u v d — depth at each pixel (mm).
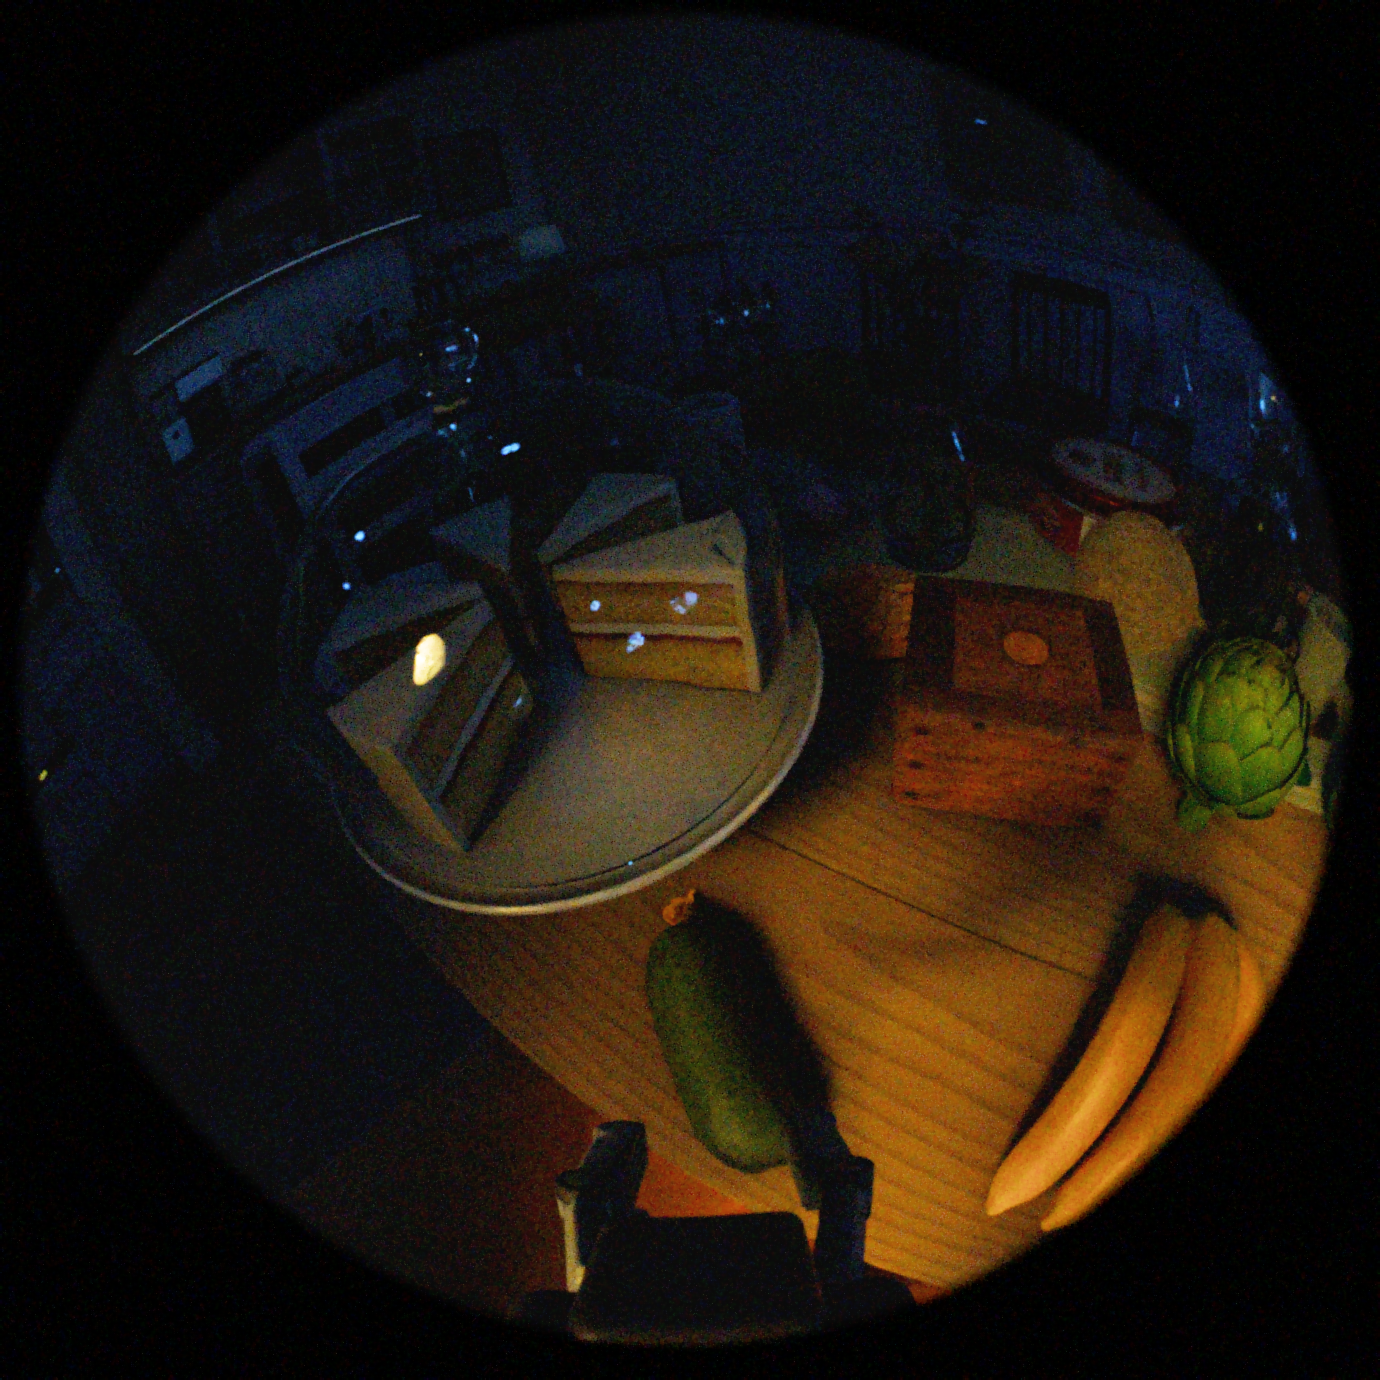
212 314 1512
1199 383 1301
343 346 2112
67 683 1145
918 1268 154
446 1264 267
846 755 398
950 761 318
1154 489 444
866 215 432
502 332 1563
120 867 1369
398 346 1939
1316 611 273
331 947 1139
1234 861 257
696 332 2717
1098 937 263
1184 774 264
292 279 1741
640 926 334
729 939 319
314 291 1860
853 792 376
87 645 1199
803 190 1870
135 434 1464
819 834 359
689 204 2196
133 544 1632
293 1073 888
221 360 1657
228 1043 924
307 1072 895
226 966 1093
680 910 325
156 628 1824
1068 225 1326
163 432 1325
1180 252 1064
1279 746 191
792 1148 114
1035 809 316
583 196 2428
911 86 1227
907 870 329
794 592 341
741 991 266
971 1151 198
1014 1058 230
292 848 1371
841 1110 235
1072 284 1436
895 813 358
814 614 485
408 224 1997
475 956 330
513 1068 419
